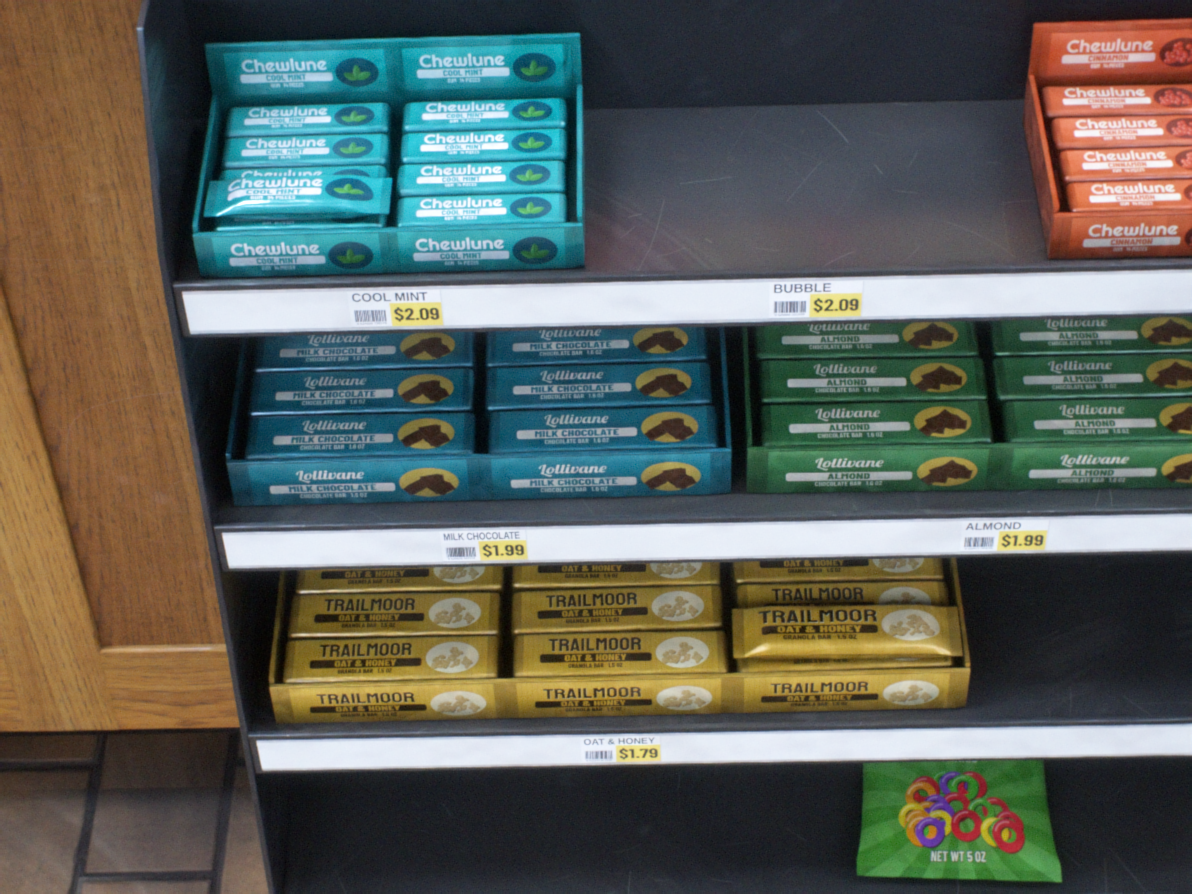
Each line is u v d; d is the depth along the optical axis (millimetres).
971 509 1412
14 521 1672
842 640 1508
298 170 1343
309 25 1374
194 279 1329
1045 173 1320
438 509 1435
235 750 1946
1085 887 1639
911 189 1360
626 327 1336
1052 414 1424
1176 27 1348
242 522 1433
